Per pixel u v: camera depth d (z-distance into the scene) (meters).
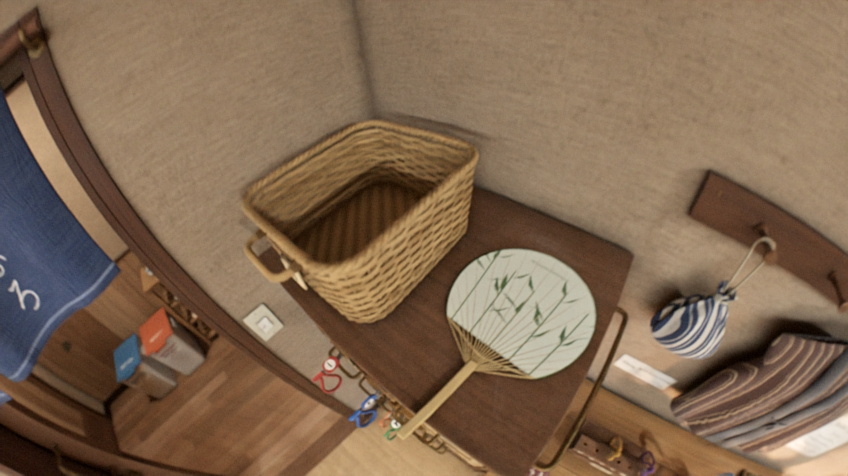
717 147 0.261
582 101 0.370
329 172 0.550
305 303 0.444
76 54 0.187
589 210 0.471
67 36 0.160
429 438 1.389
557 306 0.392
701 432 0.399
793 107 0.150
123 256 1.367
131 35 0.247
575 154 0.430
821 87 0.104
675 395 0.534
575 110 0.386
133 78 0.283
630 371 0.614
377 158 0.608
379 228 0.542
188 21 0.308
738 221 0.267
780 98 0.160
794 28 0.100
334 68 0.566
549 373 0.324
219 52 0.376
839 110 0.092
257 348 0.693
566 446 0.325
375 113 0.705
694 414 0.426
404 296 0.437
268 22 0.413
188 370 1.670
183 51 0.328
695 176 0.305
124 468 0.475
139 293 1.530
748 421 0.291
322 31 0.502
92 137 0.262
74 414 0.897
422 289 0.445
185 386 1.614
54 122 0.195
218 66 0.387
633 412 0.645
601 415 0.667
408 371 0.353
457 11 0.401
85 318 1.176
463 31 0.420
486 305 0.409
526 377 0.325
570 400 0.296
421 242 0.403
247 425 1.446
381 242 0.318
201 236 0.488
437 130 0.606
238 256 0.572
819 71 0.097
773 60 0.145
